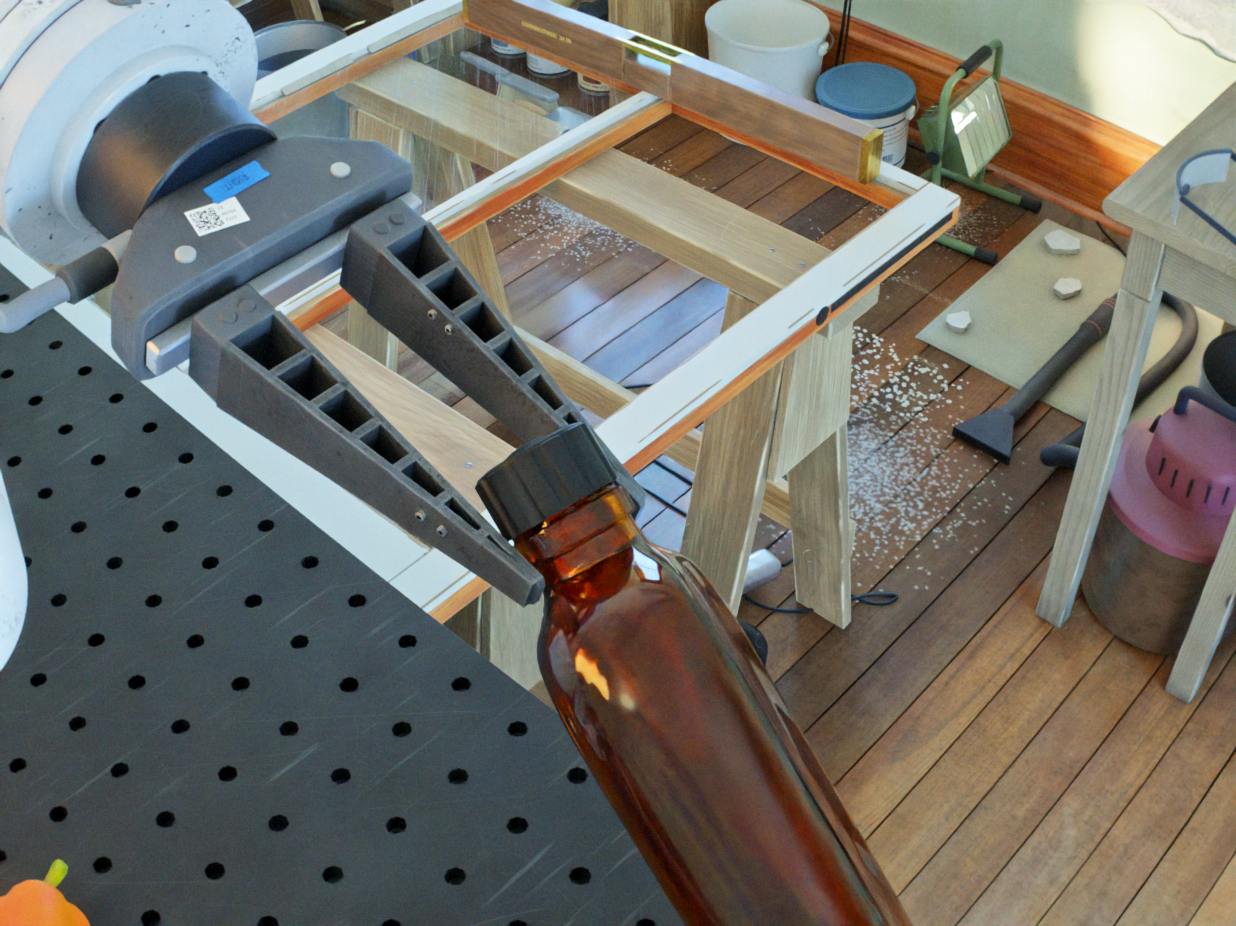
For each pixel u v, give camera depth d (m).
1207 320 2.635
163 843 0.861
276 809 0.881
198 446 1.118
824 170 1.686
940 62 2.951
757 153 3.042
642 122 1.769
